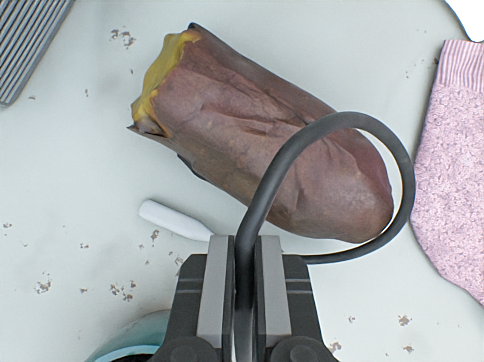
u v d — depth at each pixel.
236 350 0.132
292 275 0.107
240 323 0.121
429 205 0.243
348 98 0.249
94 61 0.248
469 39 0.246
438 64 0.242
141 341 0.191
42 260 0.252
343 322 0.255
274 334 0.085
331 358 0.079
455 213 0.244
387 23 0.247
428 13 0.247
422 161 0.243
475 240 0.245
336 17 0.247
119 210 0.252
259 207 0.110
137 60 0.247
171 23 0.247
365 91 0.249
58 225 0.251
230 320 0.091
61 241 0.252
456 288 0.254
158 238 0.252
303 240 0.252
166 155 0.250
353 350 0.255
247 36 0.247
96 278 0.253
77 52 0.247
